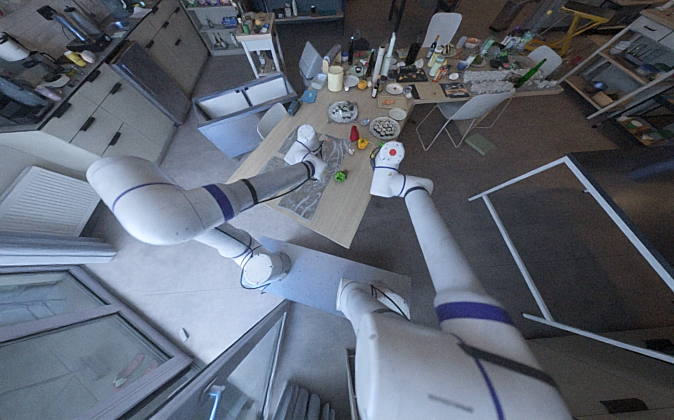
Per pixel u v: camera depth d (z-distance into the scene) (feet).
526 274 4.390
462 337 0.745
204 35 10.026
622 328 4.409
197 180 6.715
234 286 5.037
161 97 6.971
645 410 2.241
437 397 0.534
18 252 3.795
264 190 1.538
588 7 8.110
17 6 4.738
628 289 4.785
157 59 7.132
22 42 4.774
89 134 4.882
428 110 8.193
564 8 8.141
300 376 4.142
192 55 9.149
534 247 5.333
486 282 4.938
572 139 7.209
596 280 4.899
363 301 1.358
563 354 3.456
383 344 0.628
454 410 0.519
